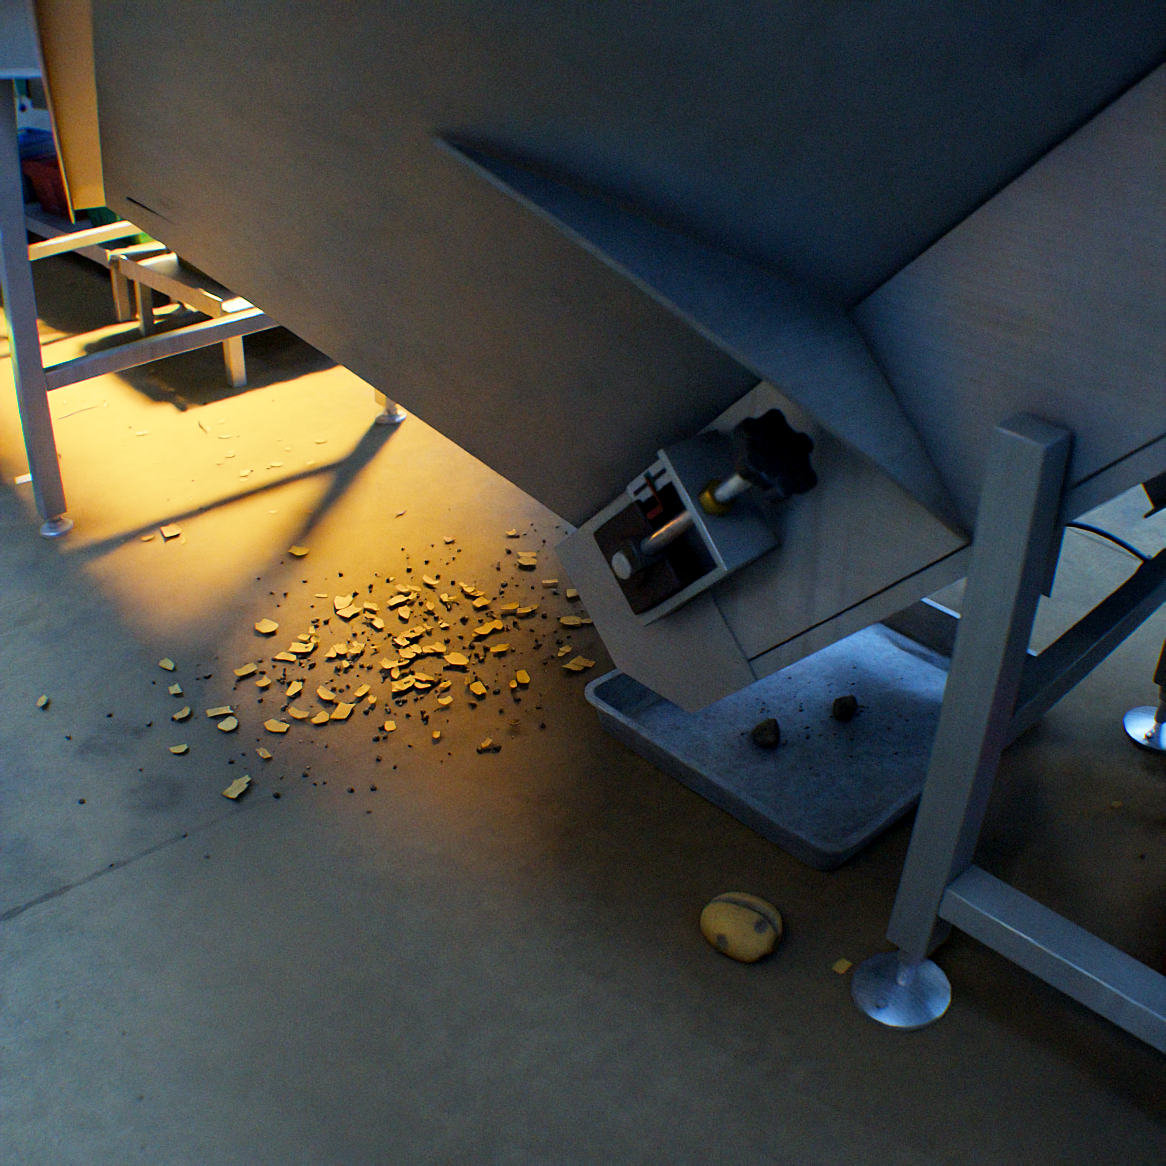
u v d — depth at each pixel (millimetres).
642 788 1191
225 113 698
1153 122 580
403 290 903
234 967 962
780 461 830
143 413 2081
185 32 591
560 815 1154
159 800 1153
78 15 572
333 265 904
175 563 1587
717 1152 807
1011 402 727
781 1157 800
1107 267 639
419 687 1333
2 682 1327
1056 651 889
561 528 1685
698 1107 845
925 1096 842
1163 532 1703
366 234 835
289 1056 880
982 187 682
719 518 903
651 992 953
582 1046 901
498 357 956
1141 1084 826
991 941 820
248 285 1012
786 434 844
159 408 2101
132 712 1284
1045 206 658
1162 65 560
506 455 1088
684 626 1050
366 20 562
